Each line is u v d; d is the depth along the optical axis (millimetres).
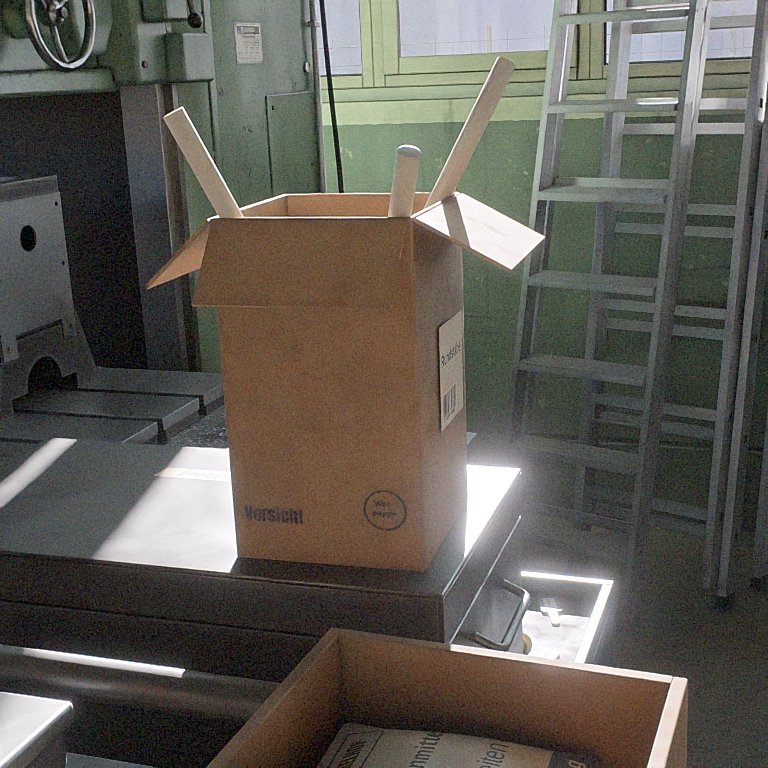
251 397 861
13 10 2058
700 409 3256
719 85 3589
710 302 3690
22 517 1003
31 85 2107
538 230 3340
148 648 916
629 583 3158
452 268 909
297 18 2989
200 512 996
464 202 900
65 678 759
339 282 781
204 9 2517
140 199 2556
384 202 944
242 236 817
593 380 3431
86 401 2151
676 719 566
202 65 2486
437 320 869
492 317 3936
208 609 888
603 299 3405
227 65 2640
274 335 842
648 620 3269
